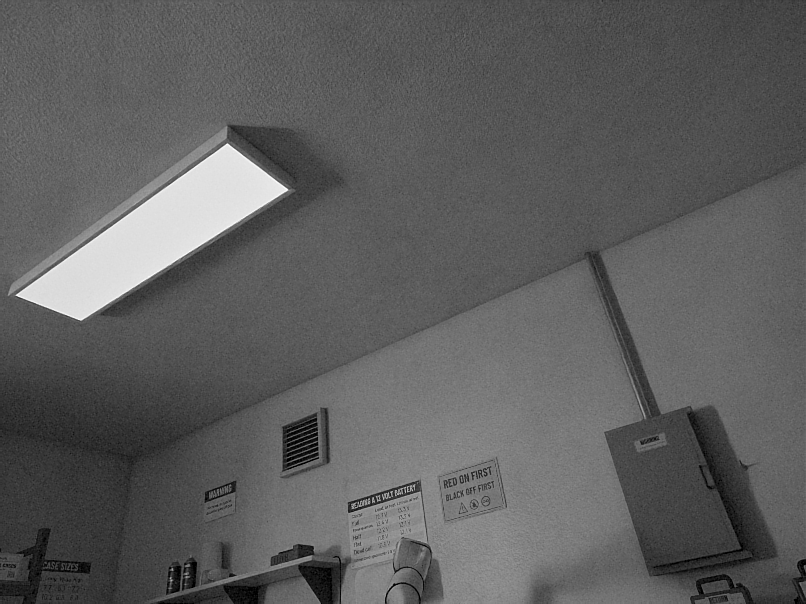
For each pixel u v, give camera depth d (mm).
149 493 3687
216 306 2576
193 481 3497
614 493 2150
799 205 2196
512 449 2443
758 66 1837
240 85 1670
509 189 2173
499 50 1677
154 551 3439
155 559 3406
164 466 3713
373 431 2891
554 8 1589
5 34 1468
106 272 2205
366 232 2279
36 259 2178
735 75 1856
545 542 2216
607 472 2193
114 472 3795
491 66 1718
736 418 2026
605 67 1770
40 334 2591
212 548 3033
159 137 1786
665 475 1986
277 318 2717
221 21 1507
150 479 3740
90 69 1574
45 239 2096
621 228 2458
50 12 1436
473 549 2362
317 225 2210
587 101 1871
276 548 2934
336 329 2865
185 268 2329
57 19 1452
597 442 2259
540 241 2466
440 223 2288
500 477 2419
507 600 2208
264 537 3008
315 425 3115
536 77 1770
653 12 1636
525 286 2735
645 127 1995
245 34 1544
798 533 1805
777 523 1844
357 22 1554
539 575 2180
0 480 3225
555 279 2660
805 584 1593
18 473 3315
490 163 2049
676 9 1637
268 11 1500
